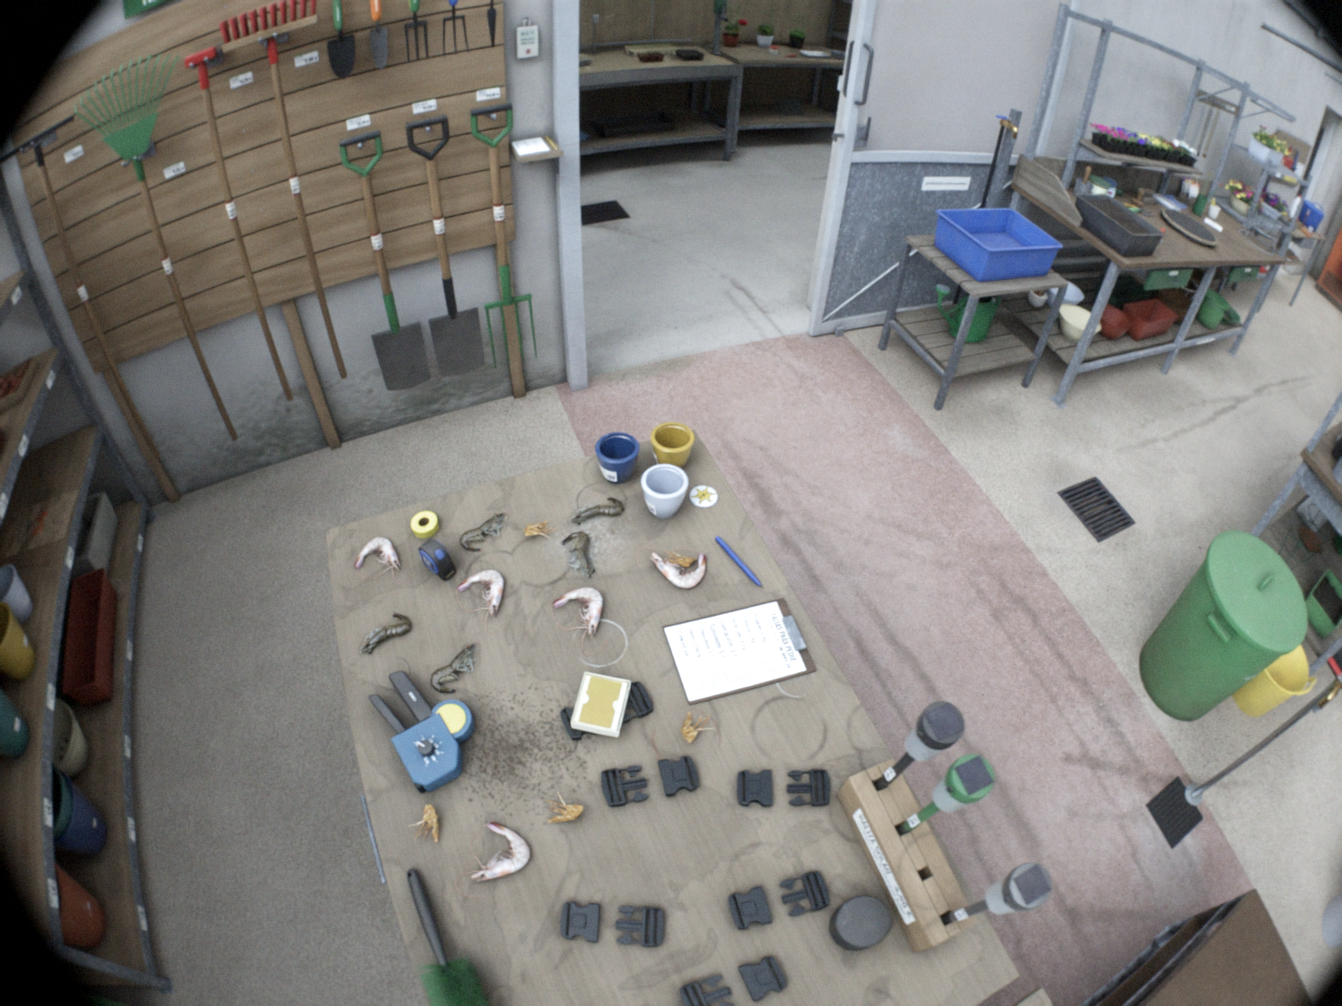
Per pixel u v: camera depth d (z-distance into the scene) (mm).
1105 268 3652
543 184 2297
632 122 4793
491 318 2618
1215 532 2674
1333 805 1732
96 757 1545
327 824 1697
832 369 3179
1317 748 1914
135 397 2046
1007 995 1470
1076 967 1503
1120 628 2312
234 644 2042
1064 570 2483
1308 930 1411
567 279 2555
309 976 1379
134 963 1149
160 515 2375
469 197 2170
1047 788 1904
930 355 3324
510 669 1179
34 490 1699
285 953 1407
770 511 2591
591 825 1009
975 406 3089
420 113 1866
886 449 2851
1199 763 1928
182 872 1484
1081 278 3797
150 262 1715
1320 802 1752
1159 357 3614
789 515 2584
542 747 1090
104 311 1717
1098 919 1598
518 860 944
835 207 2800
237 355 2188
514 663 1187
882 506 2641
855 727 1145
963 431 2965
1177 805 1829
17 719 1093
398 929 1529
